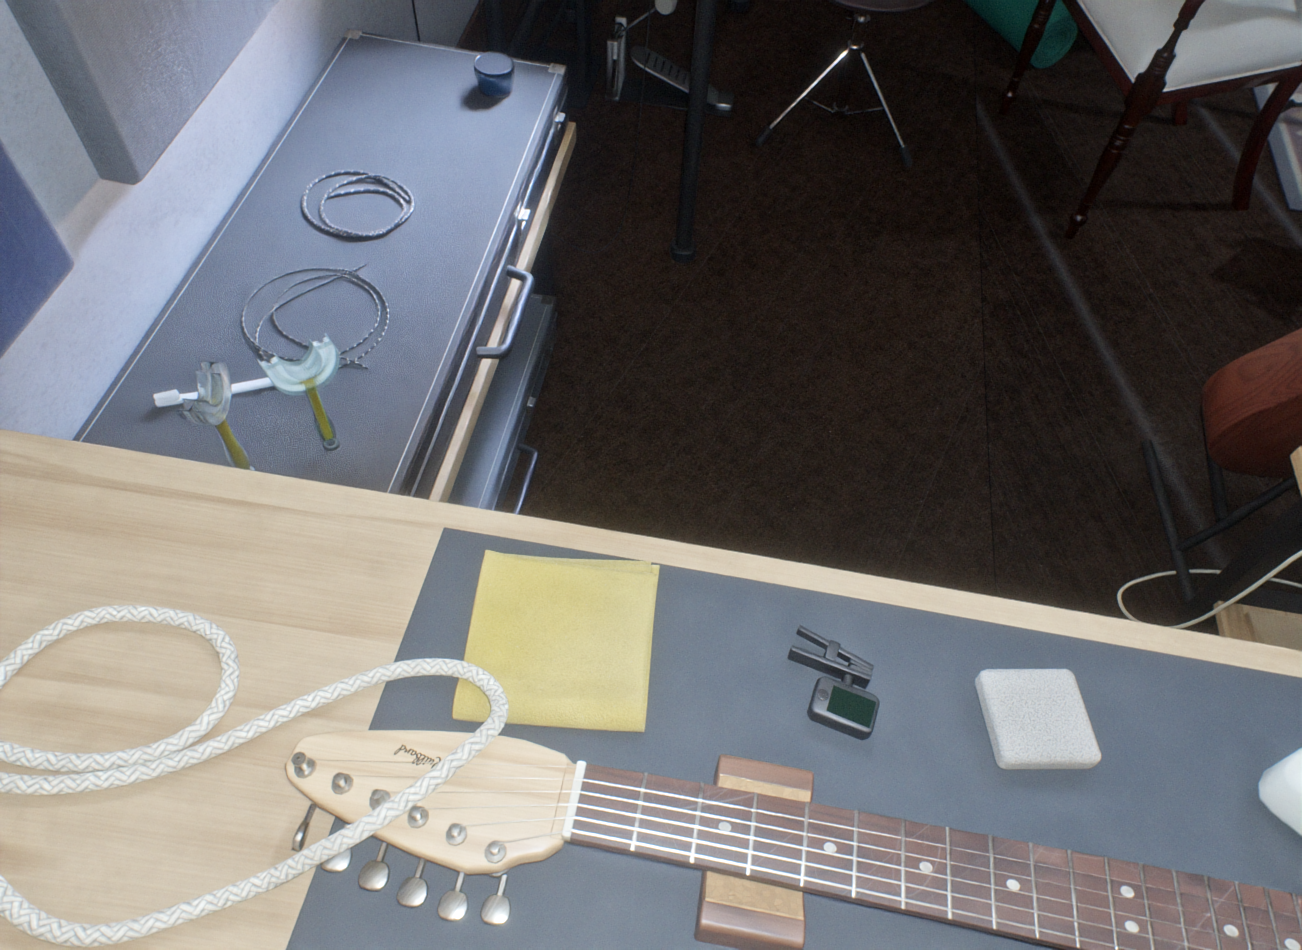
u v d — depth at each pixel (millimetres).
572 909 578
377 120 1566
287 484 748
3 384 1094
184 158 1355
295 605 688
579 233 2302
